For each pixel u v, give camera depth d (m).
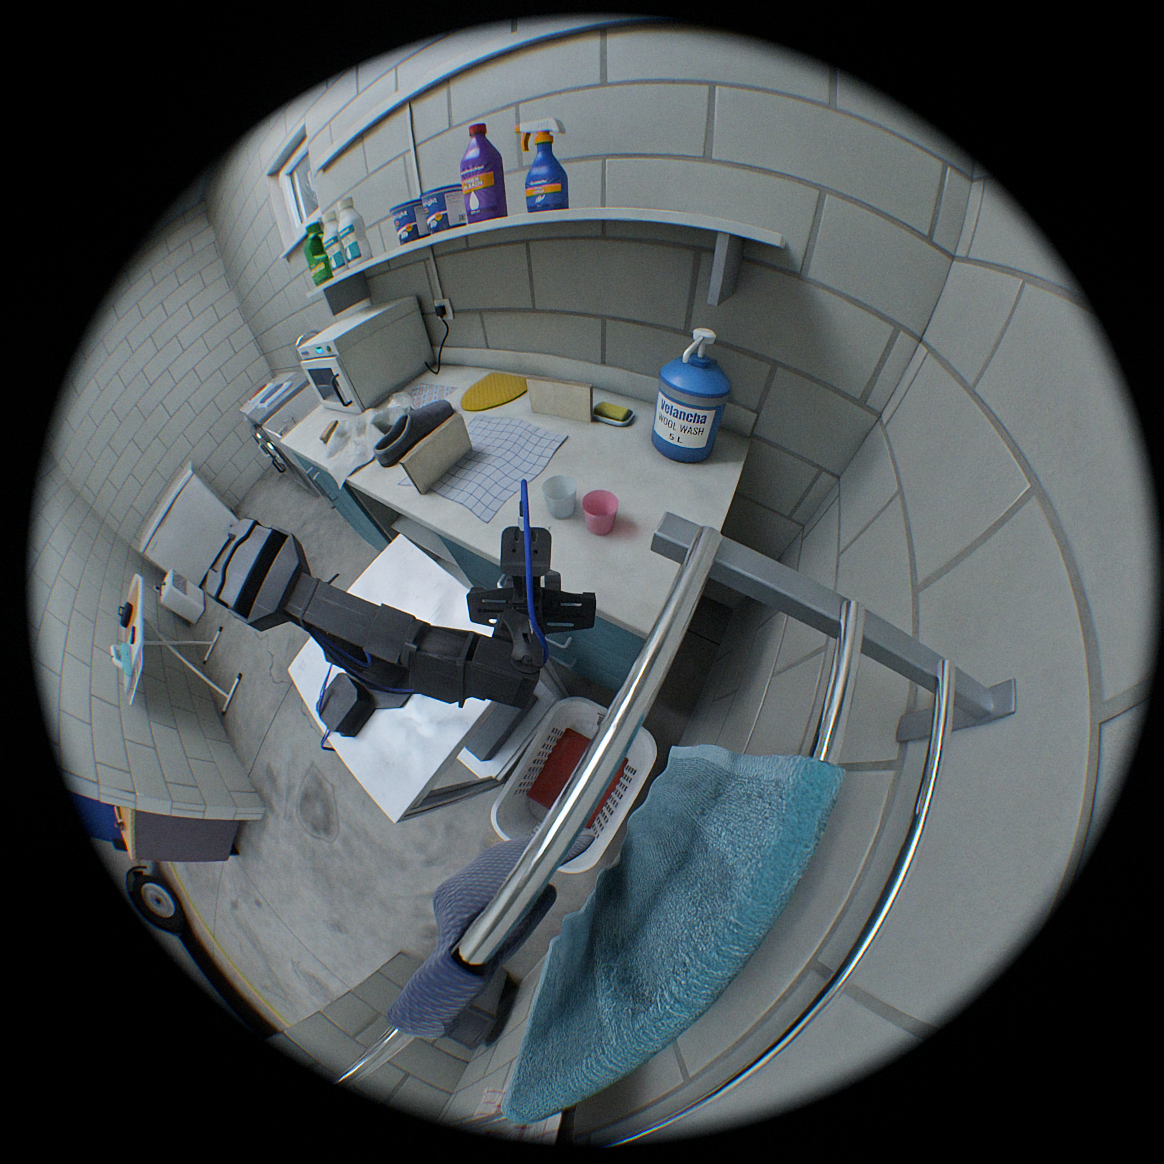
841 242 0.257
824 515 0.744
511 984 0.621
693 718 1.217
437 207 0.337
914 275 0.209
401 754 0.498
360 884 0.808
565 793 0.113
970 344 0.161
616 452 0.718
